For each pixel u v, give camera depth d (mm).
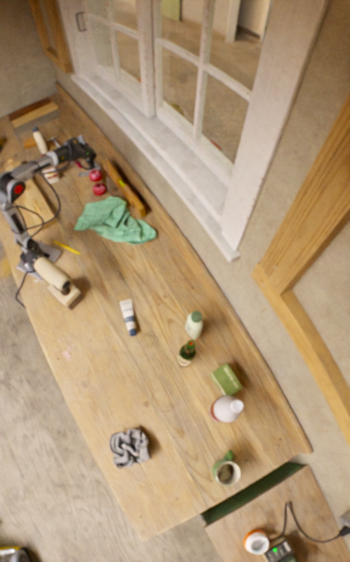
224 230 760
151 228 1161
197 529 1823
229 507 1117
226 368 1031
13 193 751
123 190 1180
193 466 1025
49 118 1317
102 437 1043
